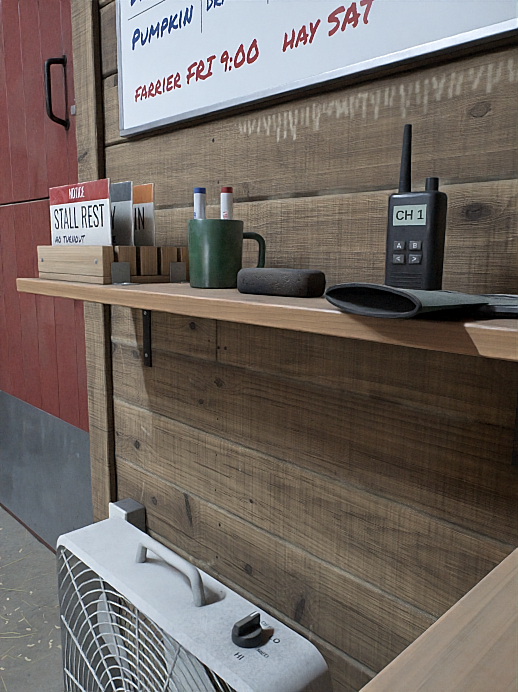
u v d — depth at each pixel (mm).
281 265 858
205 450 1049
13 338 1934
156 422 1161
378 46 682
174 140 1013
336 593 851
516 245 605
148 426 1185
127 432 1252
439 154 655
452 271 661
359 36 700
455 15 611
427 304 402
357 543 809
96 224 895
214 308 622
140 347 1176
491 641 189
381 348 744
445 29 621
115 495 1320
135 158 1109
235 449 985
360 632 825
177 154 1011
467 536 683
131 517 1208
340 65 725
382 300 508
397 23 661
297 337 851
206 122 950
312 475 860
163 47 985
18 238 1807
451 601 709
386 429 751
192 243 783
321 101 769
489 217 622
